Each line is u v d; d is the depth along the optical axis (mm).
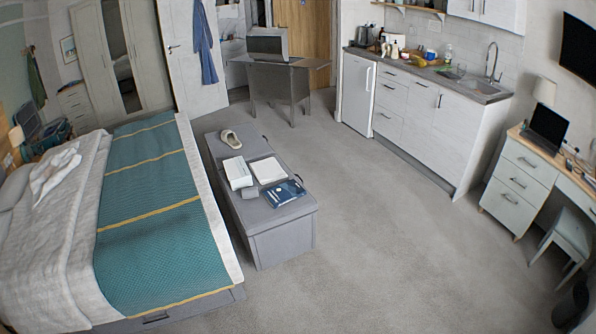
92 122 3243
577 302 766
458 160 1724
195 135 2965
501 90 1539
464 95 1487
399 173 2231
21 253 697
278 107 3478
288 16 3164
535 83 1328
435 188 2041
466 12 1432
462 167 1705
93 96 2942
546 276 1161
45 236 802
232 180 1396
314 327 1217
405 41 2415
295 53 3514
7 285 527
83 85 2891
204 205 1084
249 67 2835
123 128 1710
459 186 1790
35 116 1990
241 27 4033
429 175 2115
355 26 2459
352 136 2777
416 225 1739
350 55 2467
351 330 1187
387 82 2169
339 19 2370
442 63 2037
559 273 1131
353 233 1730
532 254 1347
